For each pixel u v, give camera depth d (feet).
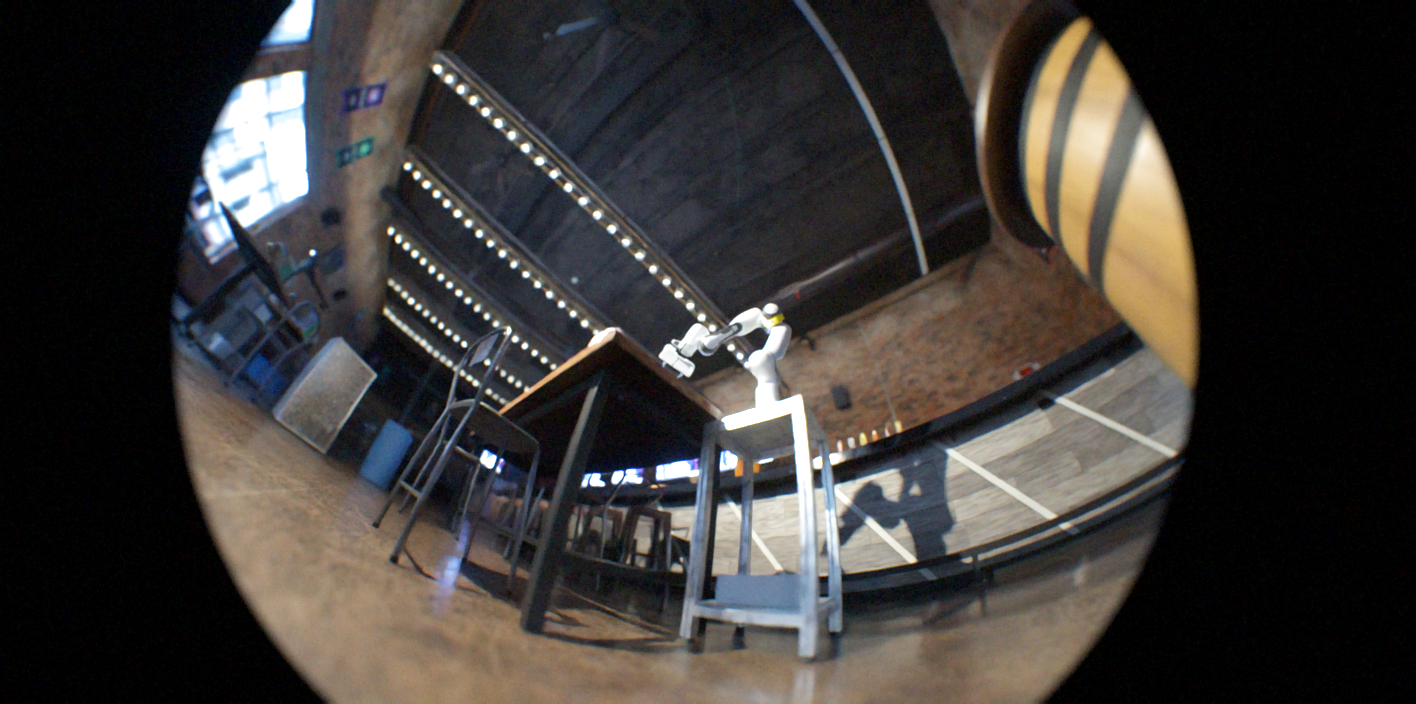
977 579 2.323
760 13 8.360
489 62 10.075
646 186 16.179
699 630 2.383
